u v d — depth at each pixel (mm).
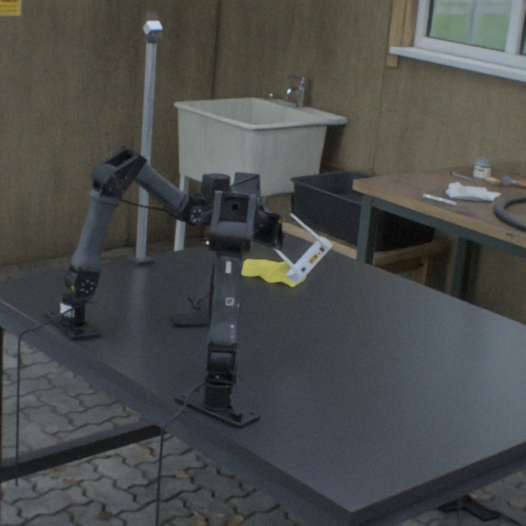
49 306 2976
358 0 5261
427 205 4119
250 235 2360
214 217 2372
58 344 2799
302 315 3071
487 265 4908
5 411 4100
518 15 4699
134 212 6047
